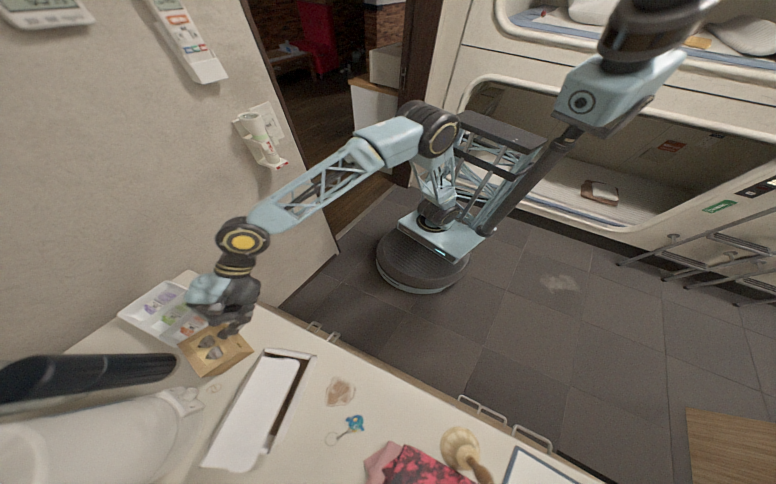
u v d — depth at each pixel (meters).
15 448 0.257
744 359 1.424
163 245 0.618
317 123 2.806
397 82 1.526
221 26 0.467
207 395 0.500
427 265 1.344
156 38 0.406
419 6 1.051
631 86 0.402
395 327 1.395
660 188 1.942
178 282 0.650
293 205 0.412
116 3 0.354
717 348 1.454
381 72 1.515
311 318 1.393
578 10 1.012
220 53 0.490
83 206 0.450
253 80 0.571
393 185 2.195
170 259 0.656
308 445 0.463
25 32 0.310
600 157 2.074
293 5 3.161
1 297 0.429
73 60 0.351
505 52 1.095
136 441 0.345
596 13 1.009
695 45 0.912
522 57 1.085
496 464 0.465
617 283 1.699
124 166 0.466
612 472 1.065
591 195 1.744
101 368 0.377
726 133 1.041
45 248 0.440
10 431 0.266
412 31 1.140
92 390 0.380
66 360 0.342
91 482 0.287
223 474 0.431
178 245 0.652
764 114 0.923
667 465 1.094
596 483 0.459
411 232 1.055
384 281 1.577
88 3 0.335
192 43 0.430
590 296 1.617
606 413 1.203
